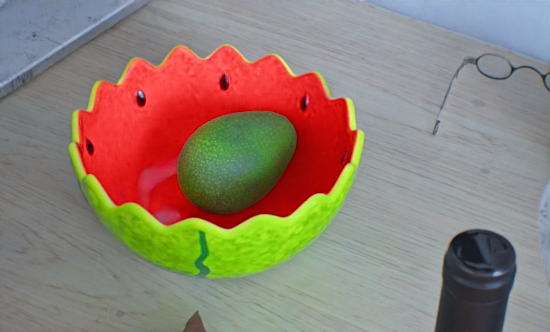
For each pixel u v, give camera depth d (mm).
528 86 1139
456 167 1051
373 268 958
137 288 936
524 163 1057
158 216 983
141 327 907
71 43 1153
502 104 1118
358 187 1028
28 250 963
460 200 1020
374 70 1152
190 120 1033
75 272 947
